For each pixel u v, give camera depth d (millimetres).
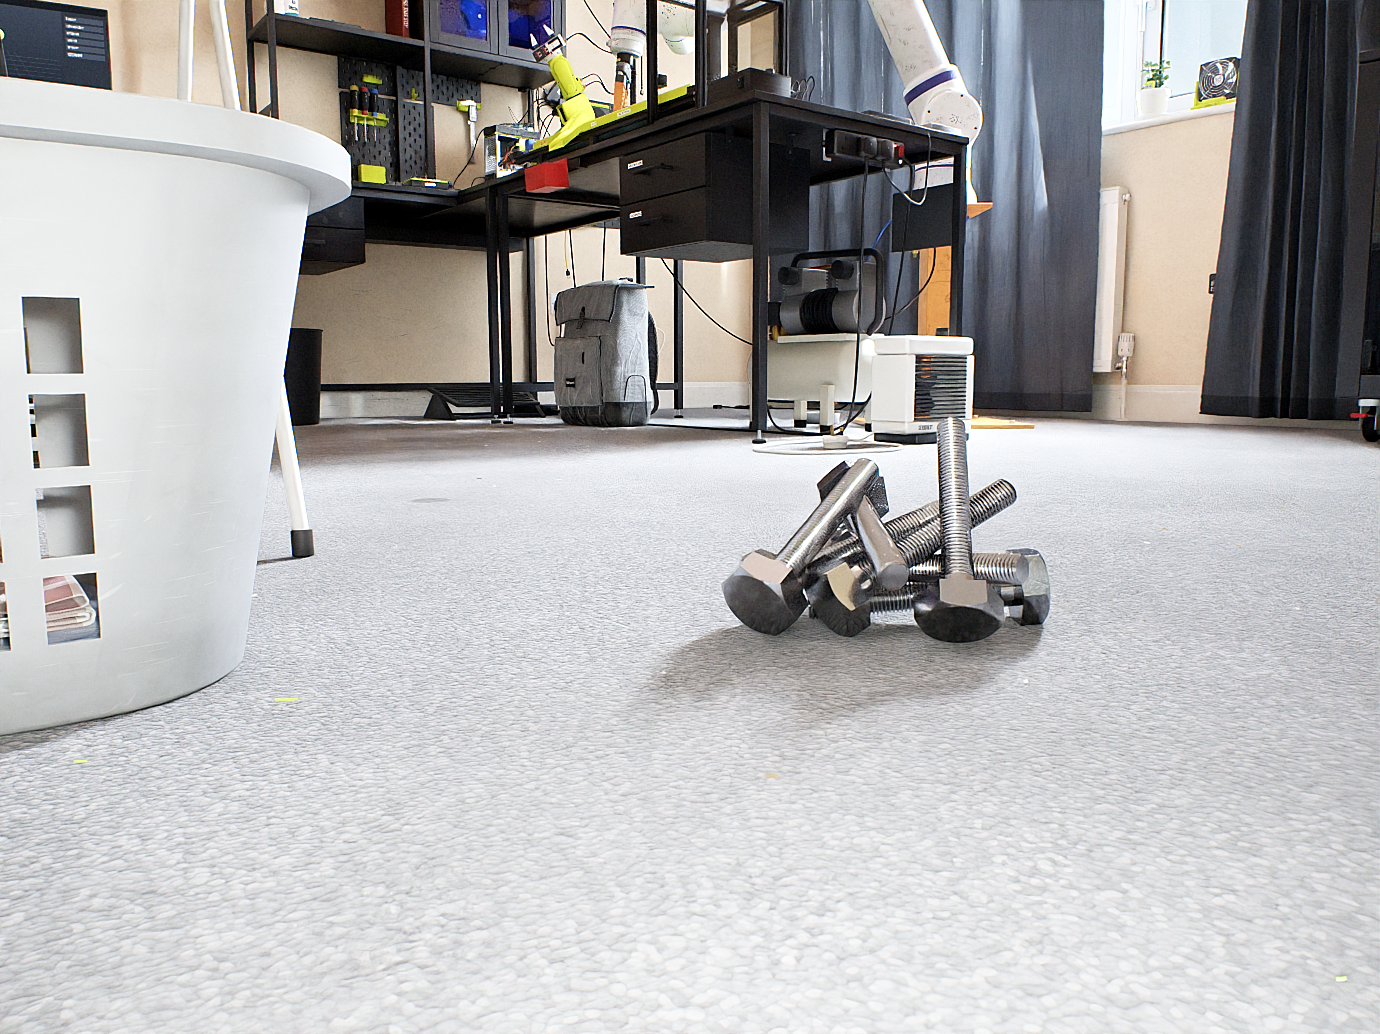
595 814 353
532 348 4165
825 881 306
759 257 2192
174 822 345
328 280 3680
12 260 383
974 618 553
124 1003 244
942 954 266
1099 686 495
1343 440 2358
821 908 290
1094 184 3292
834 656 551
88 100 371
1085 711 459
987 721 446
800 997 248
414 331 3898
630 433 2662
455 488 1378
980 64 3603
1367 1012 238
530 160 2999
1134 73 3468
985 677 512
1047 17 3354
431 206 3479
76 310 640
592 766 397
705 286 4714
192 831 338
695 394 4730
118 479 427
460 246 3819
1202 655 549
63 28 2862
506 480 1481
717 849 327
